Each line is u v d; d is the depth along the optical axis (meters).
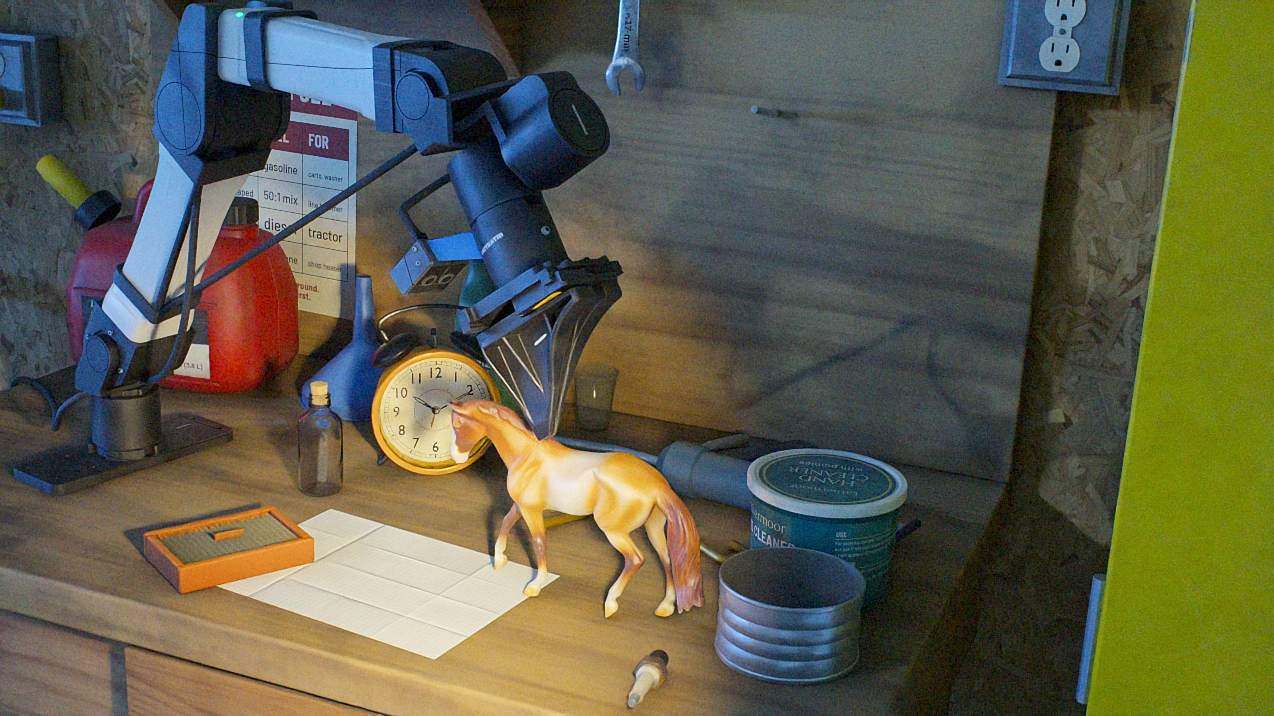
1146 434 0.945
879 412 1.526
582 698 1.074
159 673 1.192
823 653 1.101
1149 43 1.371
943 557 1.326
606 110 1.556
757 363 1.564
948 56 1.411
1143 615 0.976
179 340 1.291
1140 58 1.377
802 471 1.242
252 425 1.558
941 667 1.353
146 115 1.820
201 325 1.588
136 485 1.399
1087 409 1.477
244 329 1.598
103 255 1.611
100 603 1.195
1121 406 1.463
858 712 1.072
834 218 1.493
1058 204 1.438
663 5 1.504
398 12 1.619
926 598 1.248
